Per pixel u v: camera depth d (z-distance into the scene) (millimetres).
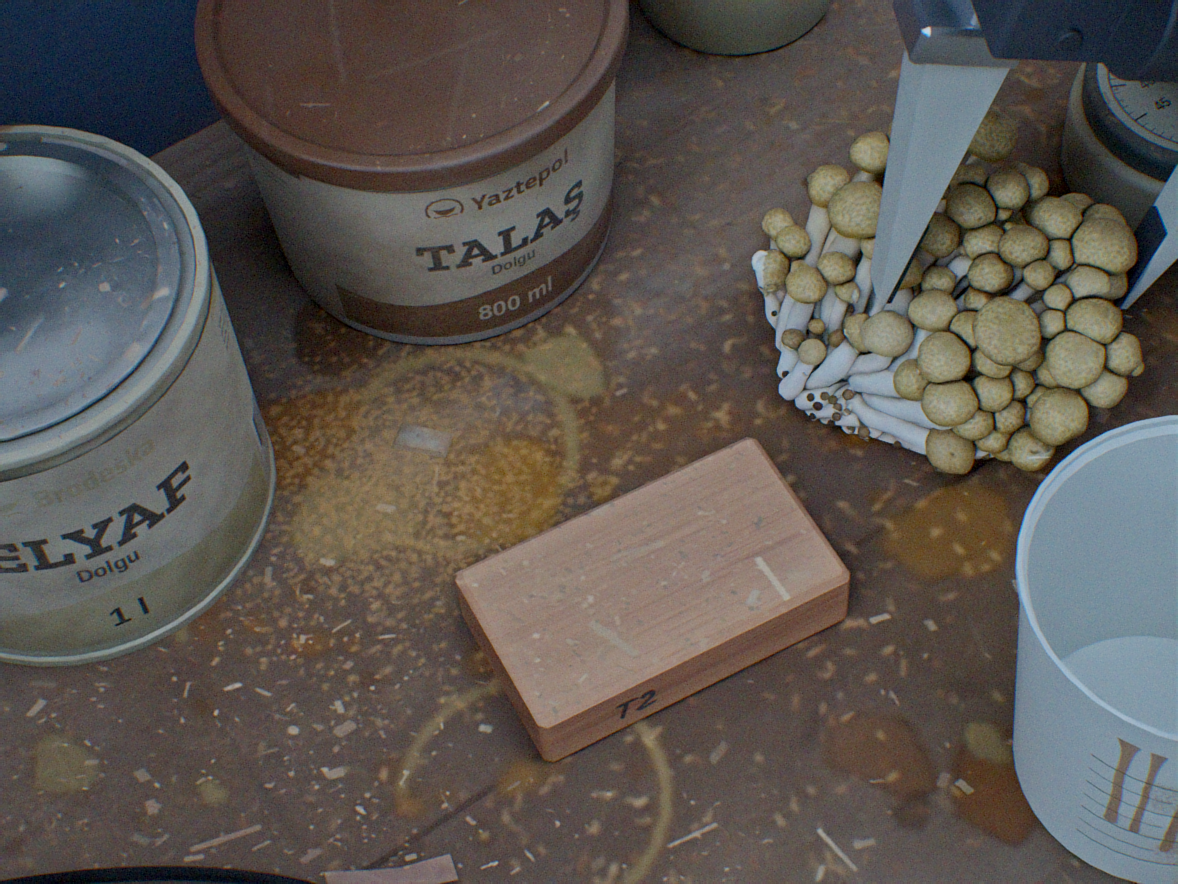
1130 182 663
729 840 581
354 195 616
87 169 593
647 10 748
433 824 589
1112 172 666
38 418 546
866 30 746
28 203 593
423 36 629
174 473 583
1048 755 543
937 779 588
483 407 666
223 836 590
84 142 601
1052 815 566
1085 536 560
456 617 624
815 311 648
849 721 599
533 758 598
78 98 754
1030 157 710
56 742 609
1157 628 603
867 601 620
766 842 580
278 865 585
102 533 579
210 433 591
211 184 723
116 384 552
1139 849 548
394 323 670
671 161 718
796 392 646
